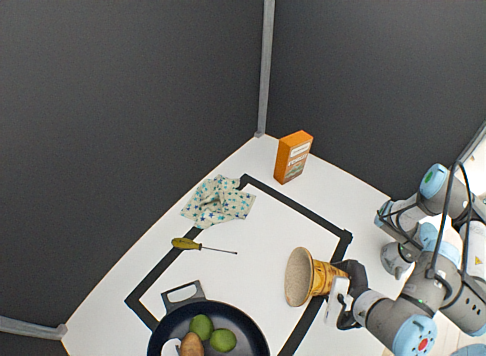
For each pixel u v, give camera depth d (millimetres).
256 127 901
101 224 445
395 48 332
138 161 461
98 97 278
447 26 172
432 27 205
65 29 136
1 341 163
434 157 475
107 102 301
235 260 579
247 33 478
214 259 580
